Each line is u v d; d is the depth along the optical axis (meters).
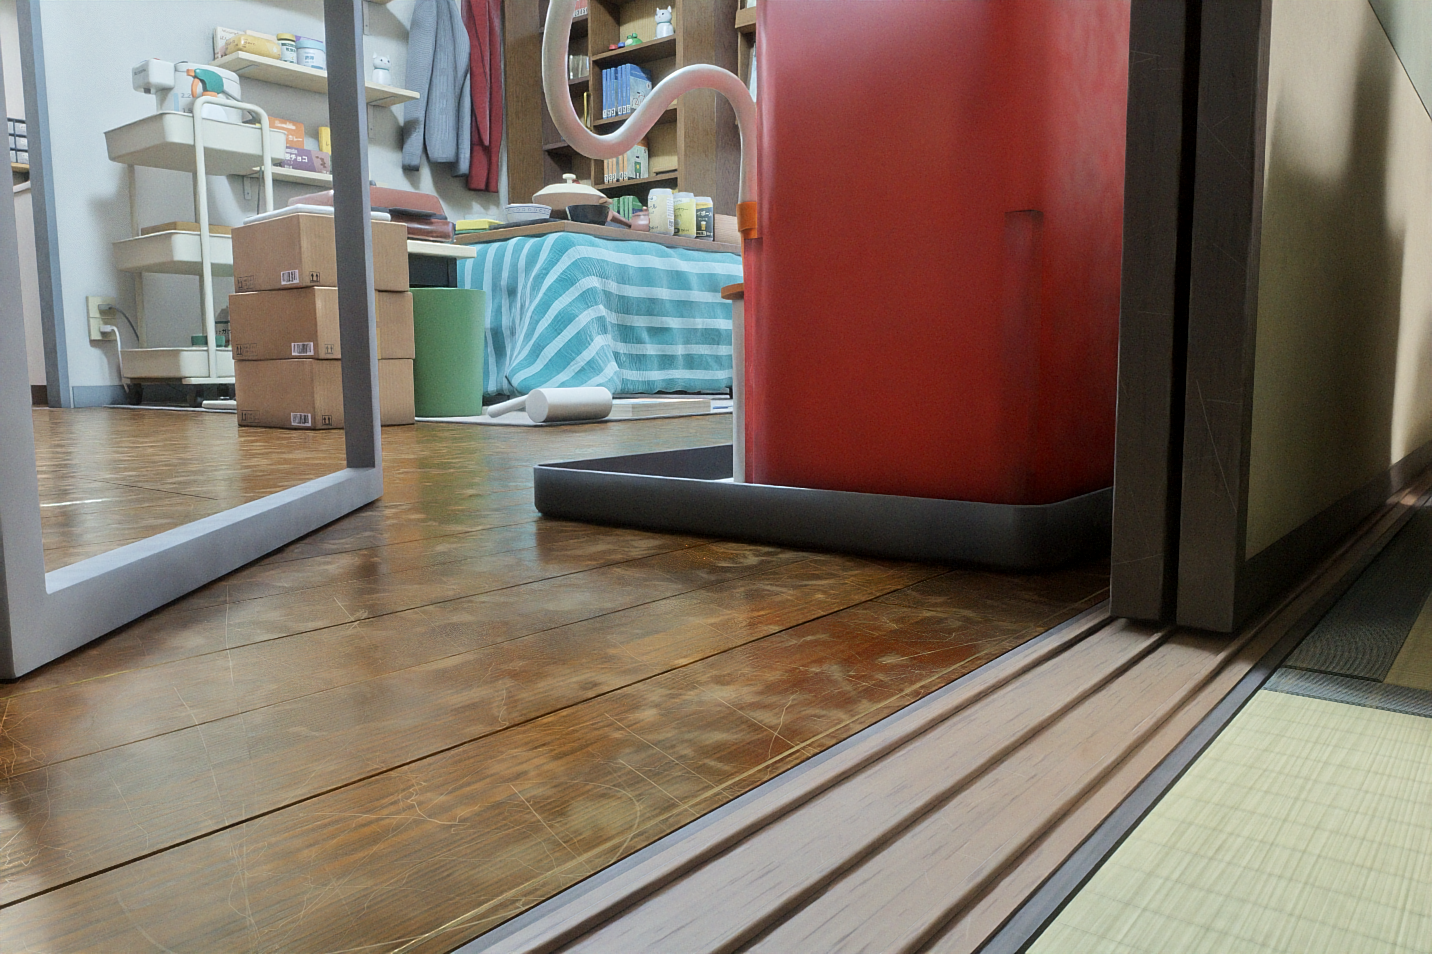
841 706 0.321
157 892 0.210
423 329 2.017
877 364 0.568
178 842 0.233
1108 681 0.340
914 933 0.186
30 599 0.360
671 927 0.194
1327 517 0.540
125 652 0.389
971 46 0.519
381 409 1.852
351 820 0.243
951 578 0.509
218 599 0.477
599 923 0.195
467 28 3.762
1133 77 0.385
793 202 0.593
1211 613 0.386
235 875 0.217
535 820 0.242
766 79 0.598
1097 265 0.577
